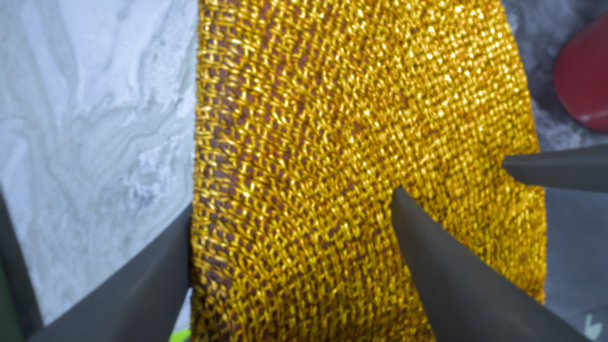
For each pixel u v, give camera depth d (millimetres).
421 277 83
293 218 99
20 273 295
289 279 99
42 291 293
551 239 283
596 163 88
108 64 309
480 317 57
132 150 301
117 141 302
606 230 282
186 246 91
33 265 295
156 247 82
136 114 304
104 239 295
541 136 289
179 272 86
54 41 312
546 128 289
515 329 53
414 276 88
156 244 83
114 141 302
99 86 307
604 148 87
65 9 315
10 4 317
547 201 286
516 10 299
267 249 95
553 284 280
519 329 53
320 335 104
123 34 311
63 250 295
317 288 104
